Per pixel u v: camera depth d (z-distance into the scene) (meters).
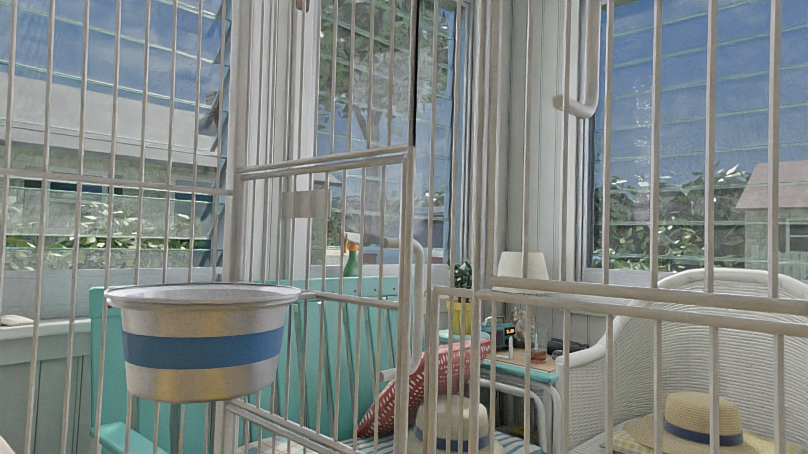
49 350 1.228
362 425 1.486
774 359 0.150
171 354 0.234
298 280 1.531
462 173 2.379
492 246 0.215
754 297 0.154
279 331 0.266
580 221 2.352
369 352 1.953
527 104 0.208
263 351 0.254
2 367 1.181
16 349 1.185
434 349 0.232
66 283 1.274
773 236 0.152
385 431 1.490
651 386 1.913
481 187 0.220
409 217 0.246
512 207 2.591
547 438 1.846
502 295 0.210
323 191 0.300
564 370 0.191
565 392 0.191
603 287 0.183
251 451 1.171
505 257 2.264
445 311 2.244
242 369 0.246
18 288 1.209
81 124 0.294
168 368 0.234
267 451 1.175
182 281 1.470
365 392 1.621
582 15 2.394
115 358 1.159
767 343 1.747
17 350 1.187
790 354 1.826
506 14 2.616
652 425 1.619
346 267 1.808
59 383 1.256
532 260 2.217
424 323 2.171
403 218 0.250
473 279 0.219
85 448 1.295
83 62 0.295
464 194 2.381
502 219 2.585
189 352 0.234
